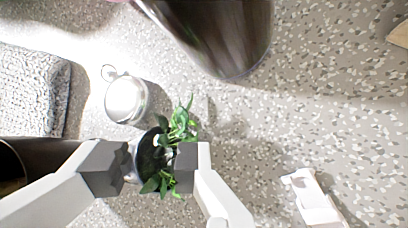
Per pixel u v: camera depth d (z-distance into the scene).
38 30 0.224
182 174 0.063
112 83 0.169
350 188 0.115
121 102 0.161
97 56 0.195
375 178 0.112
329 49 0.120
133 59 0.179
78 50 0.204
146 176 0.120
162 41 0.167
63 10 0.211
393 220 0.110
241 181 0.138
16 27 0.235
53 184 0.053
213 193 0.054
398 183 0.109
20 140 0.128
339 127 0.117
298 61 0.126
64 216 0.059
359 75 0.115
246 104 0.138
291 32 0.128
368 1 0.115
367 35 0.114
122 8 0.183
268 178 0.131
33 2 0.225
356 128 0.114
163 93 0.166
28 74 0.189
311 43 0.124
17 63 0.191
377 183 0.111
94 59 0.197
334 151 0.118
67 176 0.055
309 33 0.124
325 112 0.120
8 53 0.199
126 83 0.161
